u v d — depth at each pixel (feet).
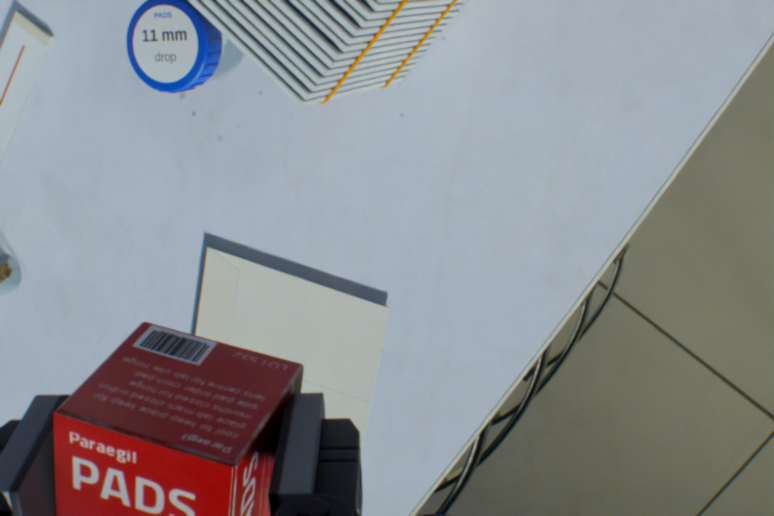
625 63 1.287
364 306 1.481
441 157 1.403
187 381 0.660
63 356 1.722
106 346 1.682
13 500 0.582
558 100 1.329
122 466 0.613
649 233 4.120
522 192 1.373
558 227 1.365
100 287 1.660
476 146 1.382
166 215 1.583
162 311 1.625
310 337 1.518
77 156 1.621
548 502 4.535
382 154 1.433
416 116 1.403
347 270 1.491
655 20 1.262
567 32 1.305
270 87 1.472
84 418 0.611
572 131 1.331
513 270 1.401
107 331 1.674
